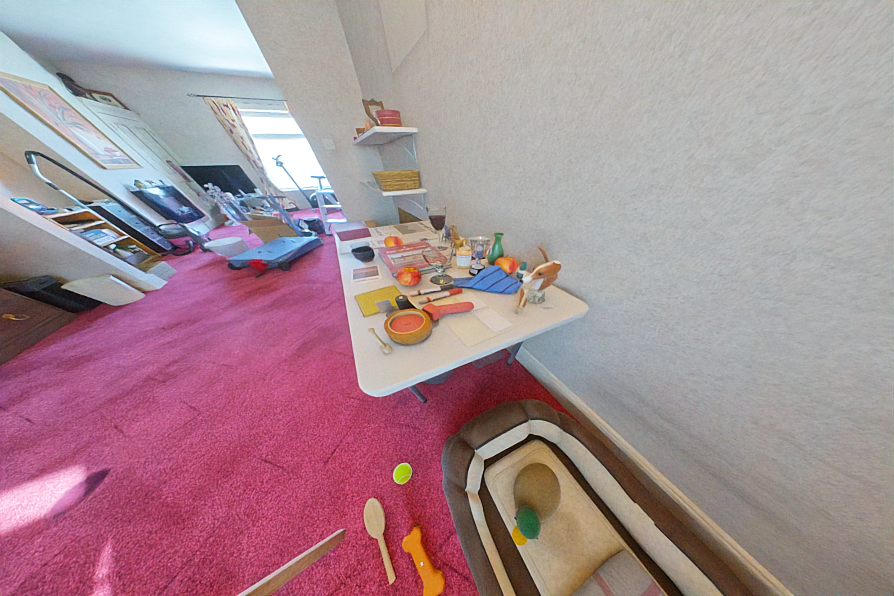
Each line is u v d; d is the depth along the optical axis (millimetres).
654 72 296
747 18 224
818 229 241
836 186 222
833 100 206
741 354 345
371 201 2084
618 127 356
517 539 508
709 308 355
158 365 1154
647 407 551
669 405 495
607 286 500
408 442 807
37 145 1954
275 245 2382
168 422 894
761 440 372
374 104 996
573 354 720
